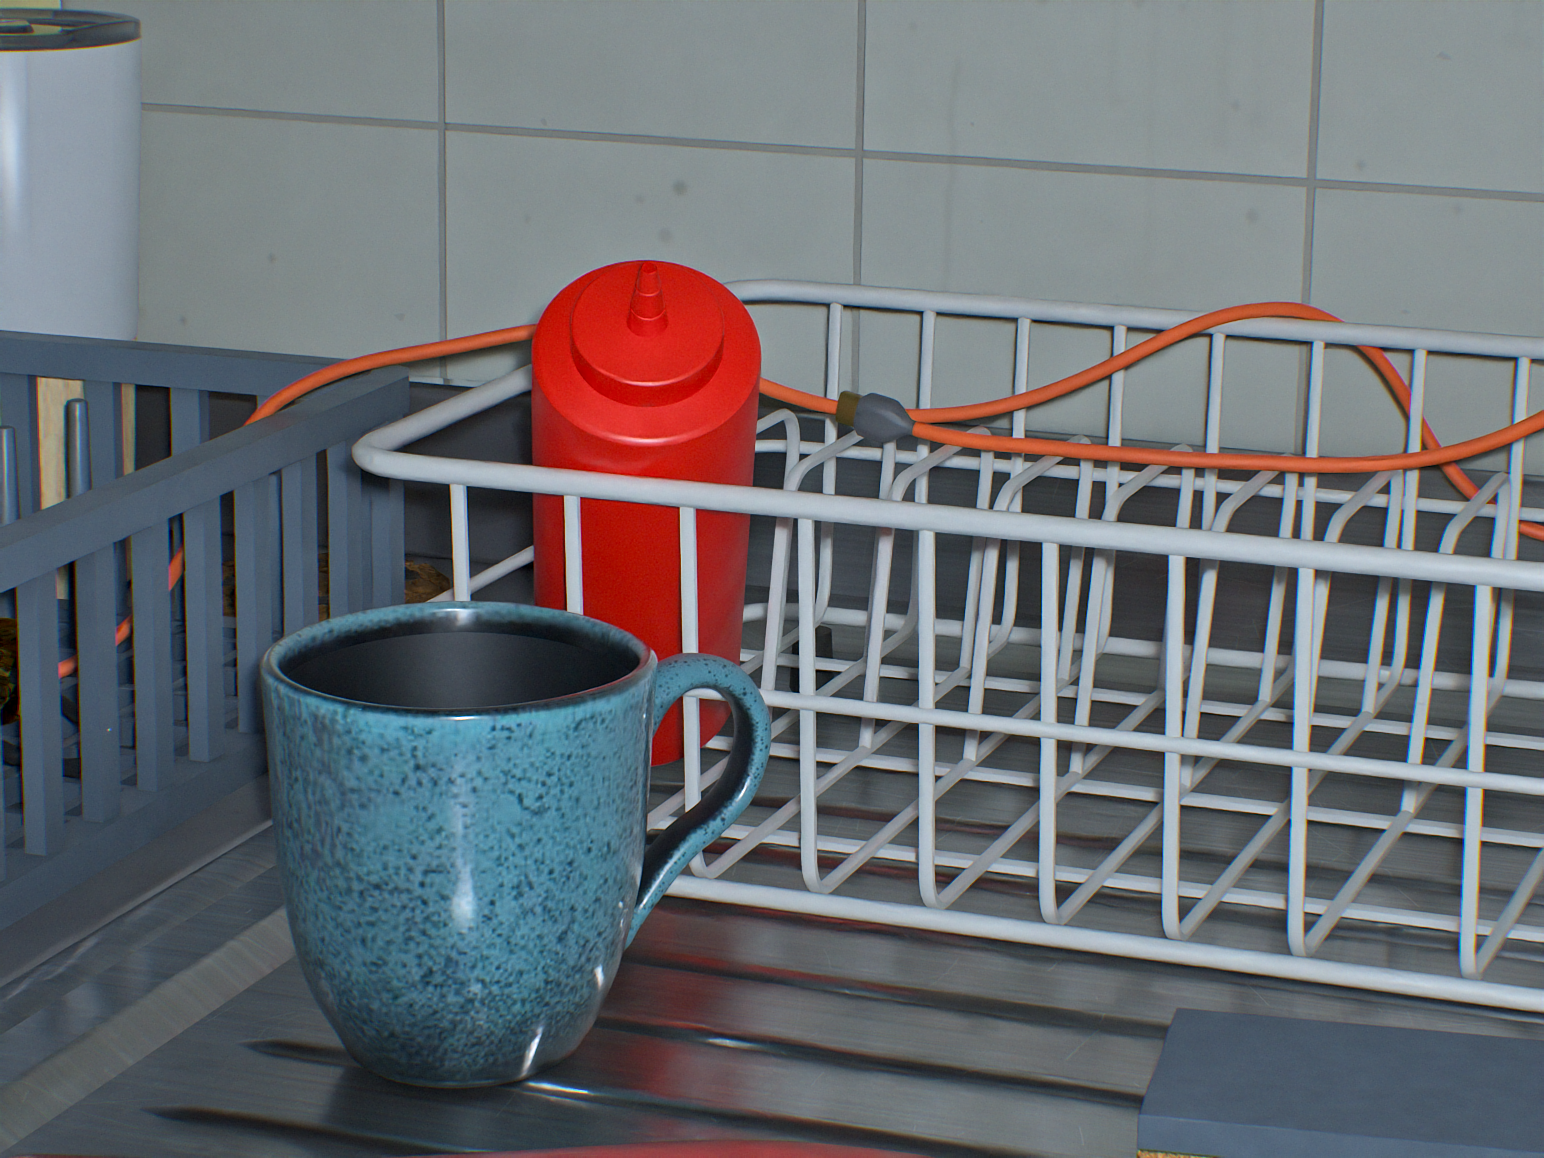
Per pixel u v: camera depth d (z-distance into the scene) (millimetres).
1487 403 1243
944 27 1278
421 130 1352
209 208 1387
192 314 1399
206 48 1374
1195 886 986
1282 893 1052
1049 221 1281
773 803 1119
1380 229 1243
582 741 874
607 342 941
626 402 943
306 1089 907
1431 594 1025
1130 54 1259
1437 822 1039
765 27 1300
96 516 1024
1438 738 1125
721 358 951
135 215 1299
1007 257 1288
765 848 1075
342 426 1159
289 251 1380
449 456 1369
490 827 869
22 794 1095
